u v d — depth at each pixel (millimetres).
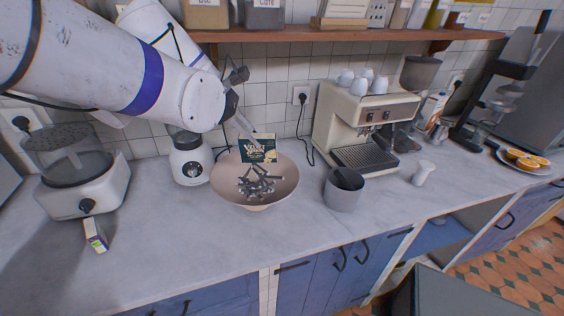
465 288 1047
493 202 1114
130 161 962
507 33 1231
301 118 1126
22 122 736
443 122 1160
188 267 601
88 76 210
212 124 375
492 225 1211
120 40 231
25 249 625
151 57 265
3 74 171
